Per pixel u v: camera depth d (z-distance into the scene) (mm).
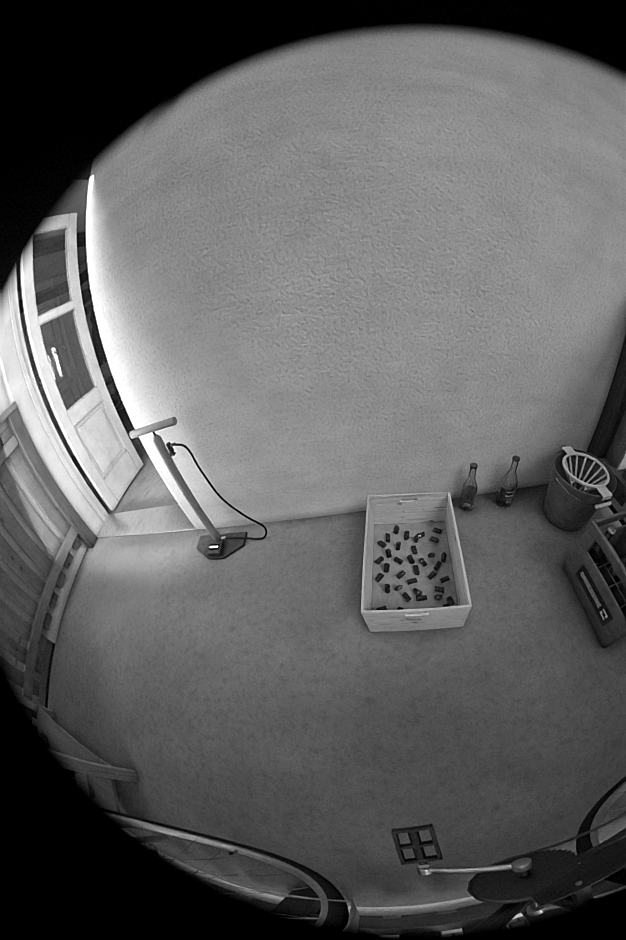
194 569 882
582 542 822
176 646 628
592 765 401
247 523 1077
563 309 729
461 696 633
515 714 578
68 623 461
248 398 737
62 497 624
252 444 844
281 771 411
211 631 708
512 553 1007
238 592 840
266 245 463
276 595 853
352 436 917
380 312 668
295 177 349
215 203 322
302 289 575
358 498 1111
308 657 703
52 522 544
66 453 671
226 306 538
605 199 438
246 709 538
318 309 624
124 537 934
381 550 1003
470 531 1088
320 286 582
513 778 424
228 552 950
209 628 714
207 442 788
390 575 927
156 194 204
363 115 244
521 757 472
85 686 309
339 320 659
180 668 573
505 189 449
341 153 328
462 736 540
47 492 515
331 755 480
